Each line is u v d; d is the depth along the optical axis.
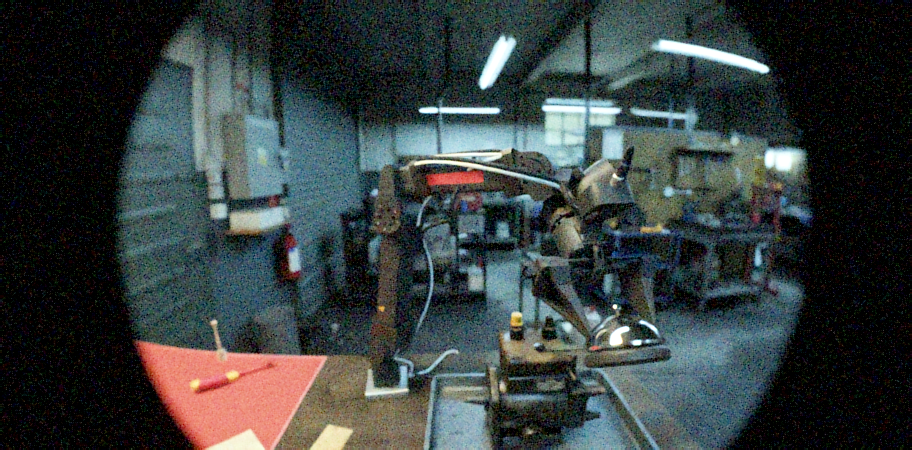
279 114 2.417
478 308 3.138
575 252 0.347
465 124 5.578
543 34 3.755
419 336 2.602
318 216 3.262
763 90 4.866
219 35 1.646
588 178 0.387
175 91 1.348
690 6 2.697
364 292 3.568
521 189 0.423
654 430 0.491
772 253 3.186
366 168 5.588
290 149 2.657
